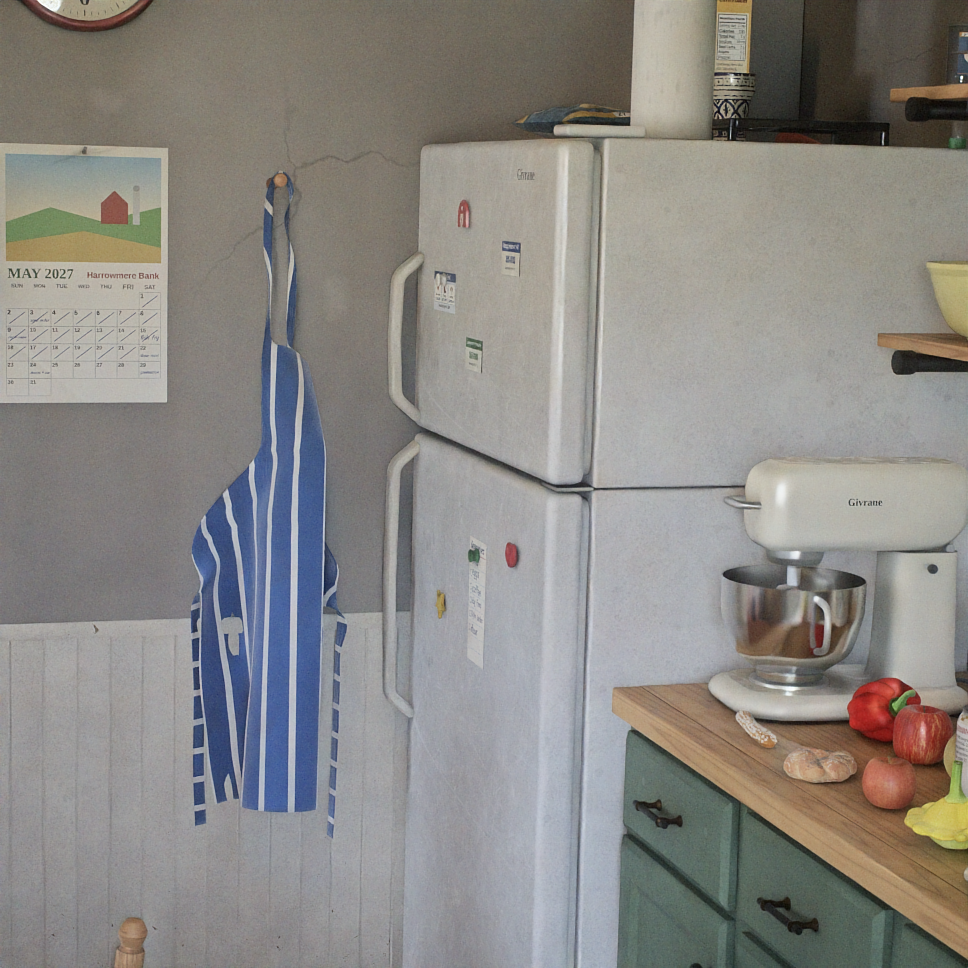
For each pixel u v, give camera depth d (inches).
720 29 141.51
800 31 155.01
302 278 147.12
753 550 125.46
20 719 145.85
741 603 116.22
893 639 118.65
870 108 145.41
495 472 131.41
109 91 141.65
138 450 145.56
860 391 125.99
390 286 148.97
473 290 134.92
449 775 141.88
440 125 148.38
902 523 116.90
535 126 138.52
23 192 140.72
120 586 146.52
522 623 126.37
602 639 123.52
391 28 146.44
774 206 122.78
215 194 144.61
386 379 149.83
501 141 137.99
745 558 125.39
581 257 119.89
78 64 140.84
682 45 121.95
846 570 127.39
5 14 139.08
